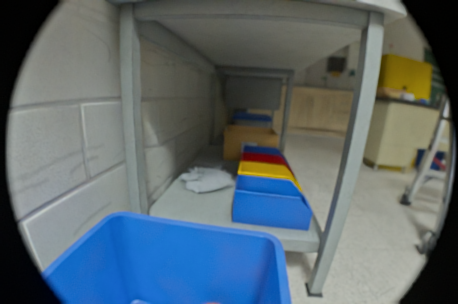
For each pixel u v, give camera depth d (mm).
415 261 730
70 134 407
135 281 549
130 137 550
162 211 725
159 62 789
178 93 1031
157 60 770
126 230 514
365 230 982
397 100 1671
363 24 409
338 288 647
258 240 471
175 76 973
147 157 773
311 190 1432
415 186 1152
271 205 655
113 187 578
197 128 1460
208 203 802
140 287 552
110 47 499
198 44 912
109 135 542
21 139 290
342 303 587
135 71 514
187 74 1137
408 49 3455
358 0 368
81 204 453
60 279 317
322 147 2809
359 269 729
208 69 1358
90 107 460
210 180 936
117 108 565
